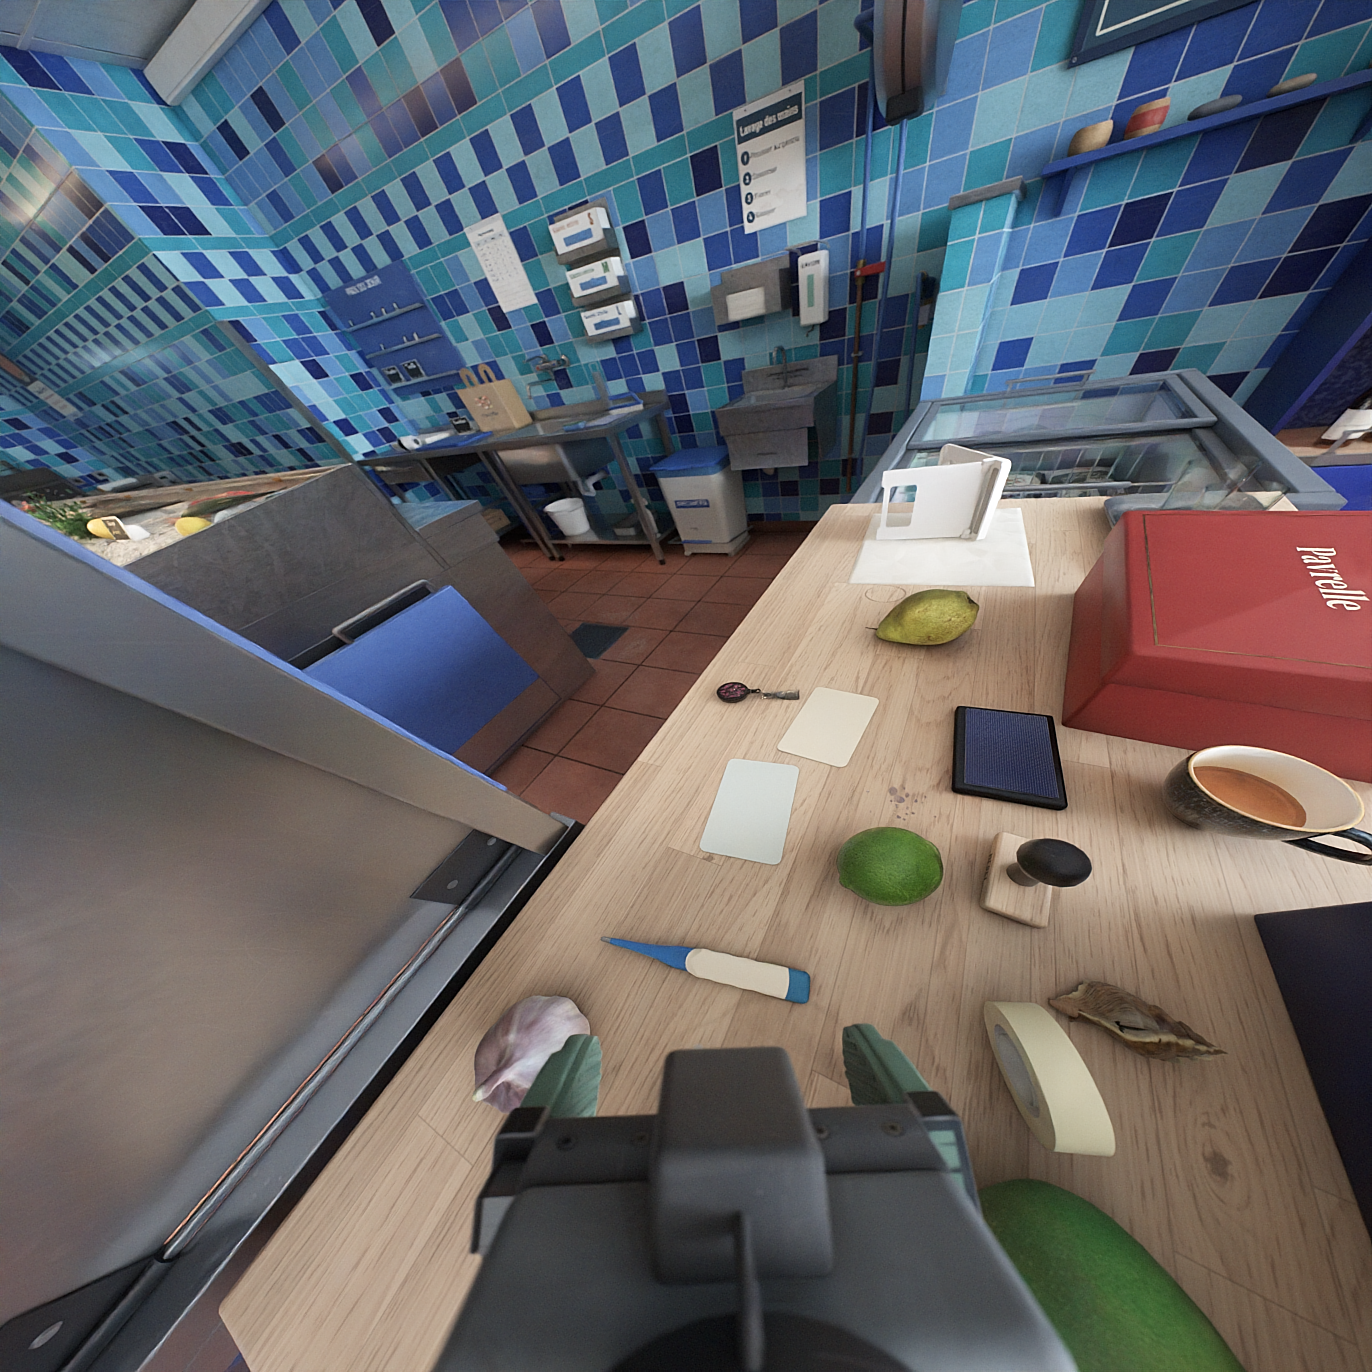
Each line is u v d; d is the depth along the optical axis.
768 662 0.457
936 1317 0.066
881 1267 0.073
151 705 0.150
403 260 2.018
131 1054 0.173
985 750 0.315
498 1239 0.080
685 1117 0.086
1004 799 0.293
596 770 1.419
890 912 0.259
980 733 0.327
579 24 1.273
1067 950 0.230
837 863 0.258
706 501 2.162
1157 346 1.409
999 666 0.392
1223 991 0.207
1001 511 0.617
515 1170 0.105
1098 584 0.378
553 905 0.300
